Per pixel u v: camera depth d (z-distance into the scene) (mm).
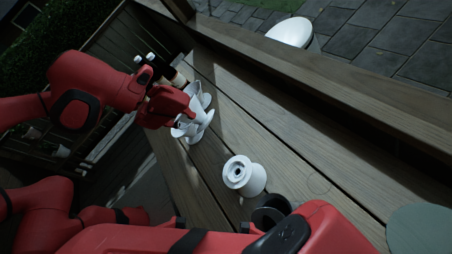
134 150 2647
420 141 357
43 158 2754
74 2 5339
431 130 355
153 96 528
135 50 2671
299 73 560
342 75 490
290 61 597
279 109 679
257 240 89
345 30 1778
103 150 3091
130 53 2659
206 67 1025
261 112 713
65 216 667
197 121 635
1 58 5199
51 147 2388
